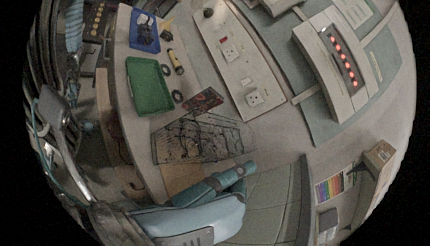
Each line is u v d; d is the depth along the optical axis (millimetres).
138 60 400
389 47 160
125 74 348
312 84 423
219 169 474
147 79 420
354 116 312
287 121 484
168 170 306
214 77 654
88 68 686
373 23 216
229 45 561
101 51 564
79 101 590
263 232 150
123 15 421
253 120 555
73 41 177
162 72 494
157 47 526
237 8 602
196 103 482
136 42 441
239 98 534
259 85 496
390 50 158
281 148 486
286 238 95
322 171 370
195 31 725
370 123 261
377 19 188
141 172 242
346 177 282
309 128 420
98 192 362
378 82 235
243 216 67
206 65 678
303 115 452
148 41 464
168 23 645
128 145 258
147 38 451
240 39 537
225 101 622
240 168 103
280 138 492
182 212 51
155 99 411
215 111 646
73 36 170
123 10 429
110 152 497
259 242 117
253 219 221
